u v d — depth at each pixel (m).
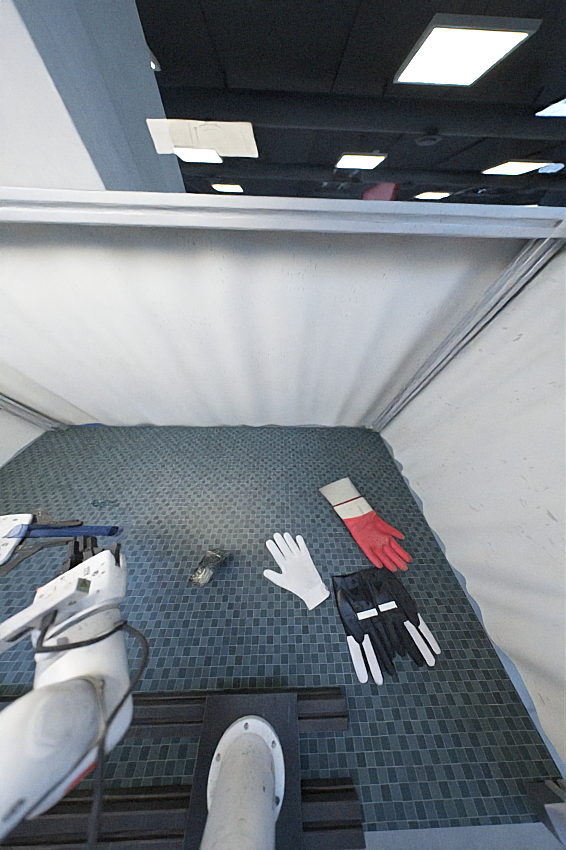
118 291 0.438
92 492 0.704
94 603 0.264
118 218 0.310
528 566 0.392
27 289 0.436
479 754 0.353
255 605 0.492
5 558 0.308
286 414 0.898
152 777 0.331
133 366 0.640
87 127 0.364
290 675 0.413
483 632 0.466
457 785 0.332
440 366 0.592
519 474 0.421
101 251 0.377
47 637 0.232
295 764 0.322
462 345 0.526
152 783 0.327
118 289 0.434
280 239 0.366
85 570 0.302
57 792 0.156
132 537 0.599
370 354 0.602
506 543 0.439
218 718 0.352
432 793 0.326
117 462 0.802
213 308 0.478
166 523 0.632
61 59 0.320
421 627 0.464
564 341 0.349
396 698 0.395
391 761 0.346
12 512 0.646
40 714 0.153
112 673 0.213
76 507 0.663
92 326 0.517
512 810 0.318
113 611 0.267
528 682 0.406
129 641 0.443
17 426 0.825
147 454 0.835
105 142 0.401
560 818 0.300
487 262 0.406
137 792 0.317
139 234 0.359
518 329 0.415
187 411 0.858
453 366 0.564
